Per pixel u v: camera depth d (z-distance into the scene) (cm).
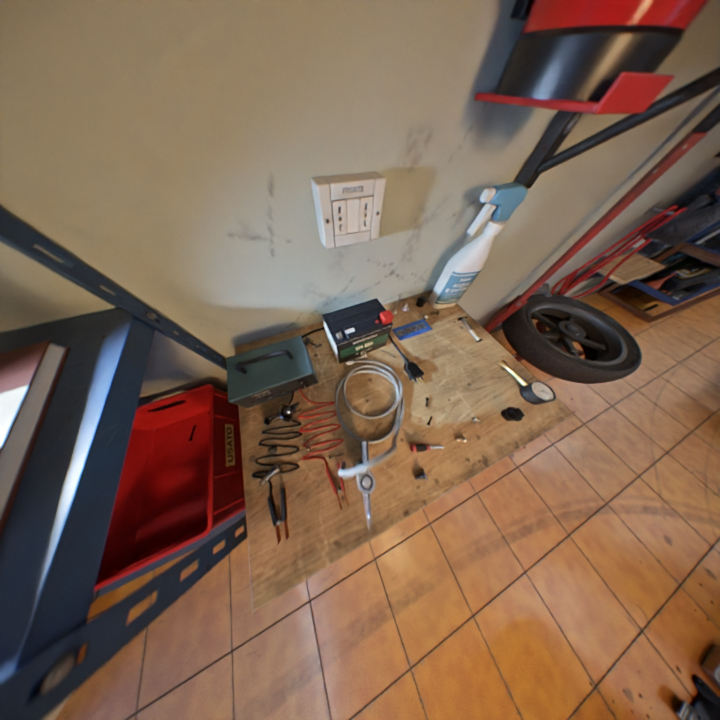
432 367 41.3
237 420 51.5
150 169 18.0
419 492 28.8
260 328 42.0
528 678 61.2
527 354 81.0
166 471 47.9
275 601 69.0
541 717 57.5
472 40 19.1
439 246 42.3
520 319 83.9
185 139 17.3
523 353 82.5
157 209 20.4
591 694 59.8
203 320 34.4
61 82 13.3
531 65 16.3
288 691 59.0
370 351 42.8
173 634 64.5
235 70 15.5
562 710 58.2
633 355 74.1
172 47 13.8
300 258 31.6
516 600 70.3
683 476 93.9
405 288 50.9
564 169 37.8
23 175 15.7
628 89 15.0
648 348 139.4
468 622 67.2
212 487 35.0
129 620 65.9
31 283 21.4
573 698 59.3
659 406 114.2
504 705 58.4
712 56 30.2
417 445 31.0
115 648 13.8
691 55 28.8
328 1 14.6
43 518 14.0
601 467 95.4
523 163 33.0
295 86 17.2
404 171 26.7
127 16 12.4
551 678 61.3
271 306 37.9
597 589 72.3
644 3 12.6
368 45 16.9
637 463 96.7
